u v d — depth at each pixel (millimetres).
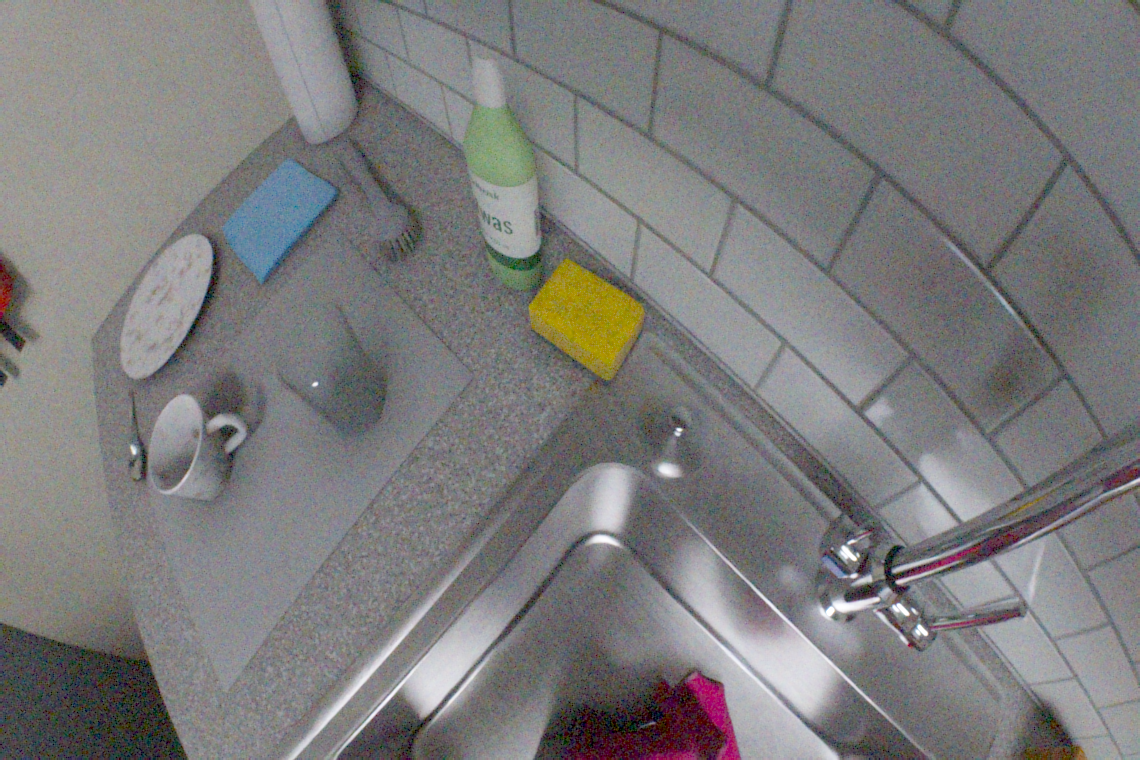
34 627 374
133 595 291
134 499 335
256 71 502
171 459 320
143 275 475
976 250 160
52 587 429
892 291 218
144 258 479
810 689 341
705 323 381
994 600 244
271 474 354
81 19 220
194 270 455
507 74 372
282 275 453
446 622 308
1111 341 103
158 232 484
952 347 199
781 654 346
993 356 176
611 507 433
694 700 413
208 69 434
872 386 268
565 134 369
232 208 513
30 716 238
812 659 304
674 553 400
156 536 321
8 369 283
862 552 257
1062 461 152
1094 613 143
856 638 288
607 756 308
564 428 370
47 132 245
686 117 266
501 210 347
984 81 115
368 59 573
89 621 545
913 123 156
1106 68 59
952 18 112
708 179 284
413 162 520
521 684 432
